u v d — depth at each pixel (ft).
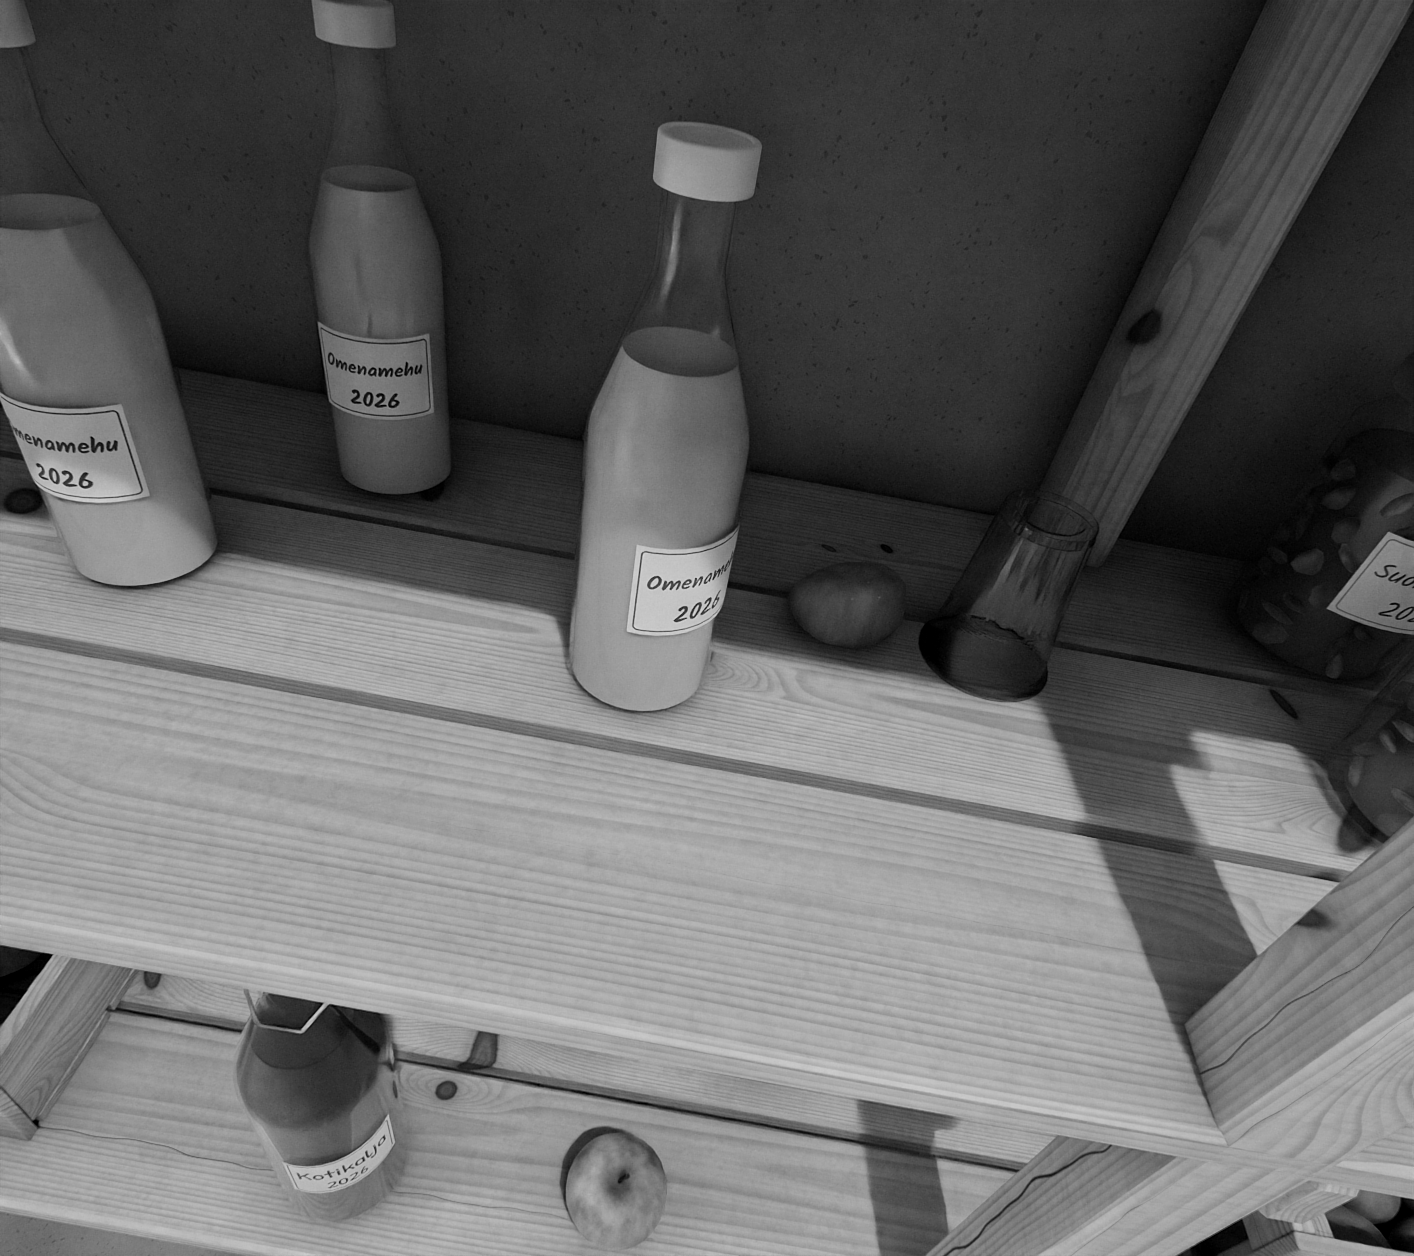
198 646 1.326
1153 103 1.444
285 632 1.373
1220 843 1.317
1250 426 1.775
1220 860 1.337
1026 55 1.422
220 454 1.718
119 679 1.258
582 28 1.469
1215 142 1.400
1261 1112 0.936
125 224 1.775
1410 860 0.801
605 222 1.665
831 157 1.550
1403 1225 1.991
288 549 1.525
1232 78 1.383
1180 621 1.738
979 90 1.460
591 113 1.549
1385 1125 0.911
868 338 1.750
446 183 1.653
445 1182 1.931
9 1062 1.773
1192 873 1.260
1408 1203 2.063
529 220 1.679
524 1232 1.882
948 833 1.253
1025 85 1.448
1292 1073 0.894
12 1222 2.609
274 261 1.789
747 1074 1.008
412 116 1.585
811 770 1.316
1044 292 1.655
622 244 1.687
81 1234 2.609
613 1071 2.159
